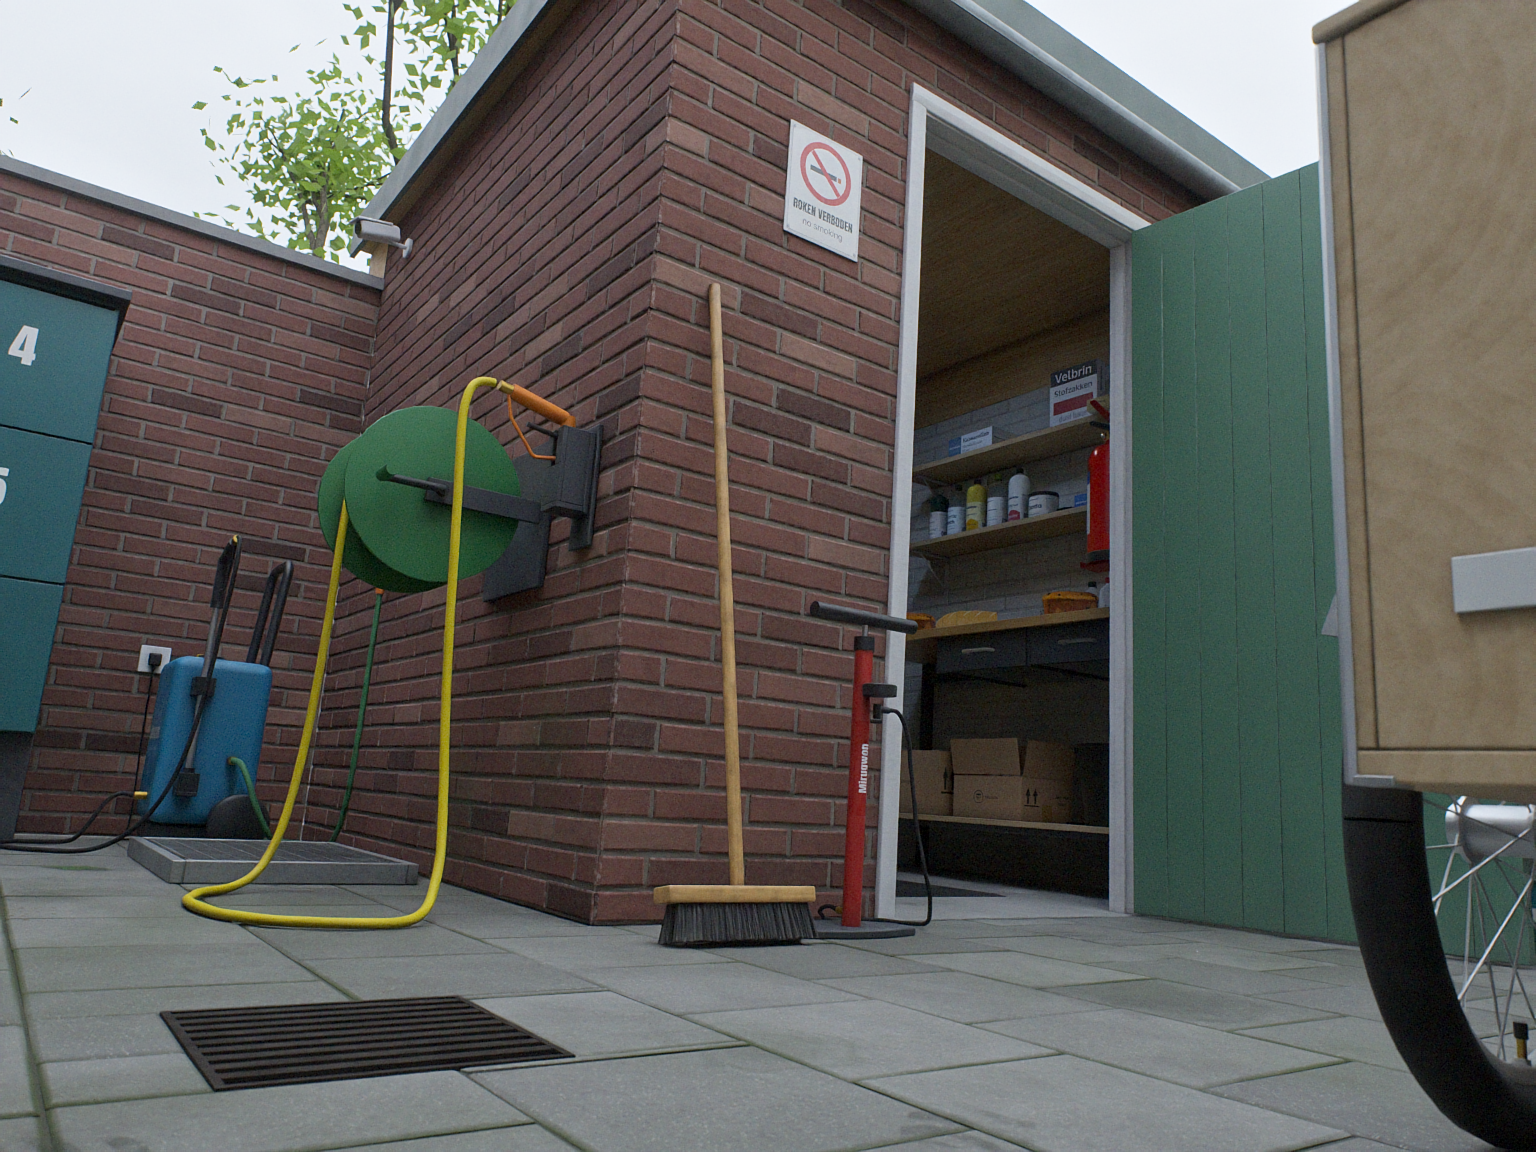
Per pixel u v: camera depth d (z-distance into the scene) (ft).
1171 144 10.552
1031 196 9.989
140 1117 2.427
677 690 6.857
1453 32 2.056
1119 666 9.909
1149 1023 4.351
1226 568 9.175
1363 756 1.963
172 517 11.501
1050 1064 3.524
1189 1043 4.008
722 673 6.408
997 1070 3.391
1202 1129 2.874
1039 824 11.409
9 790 9.316
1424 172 2.055
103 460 11.185
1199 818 8.958
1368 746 1.960
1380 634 1.976
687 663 6.911
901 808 13.621
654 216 7.257
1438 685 1.882
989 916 8.388
